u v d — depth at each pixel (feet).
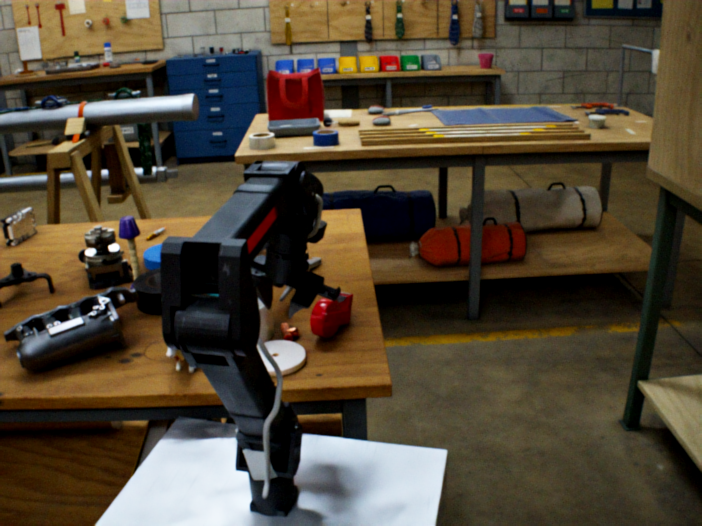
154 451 3.251
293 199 2.692
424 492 2.932
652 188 15.356
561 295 10.171
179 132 18.442
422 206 10.561
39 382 3.488
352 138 8.994
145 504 2.892
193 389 3.411
